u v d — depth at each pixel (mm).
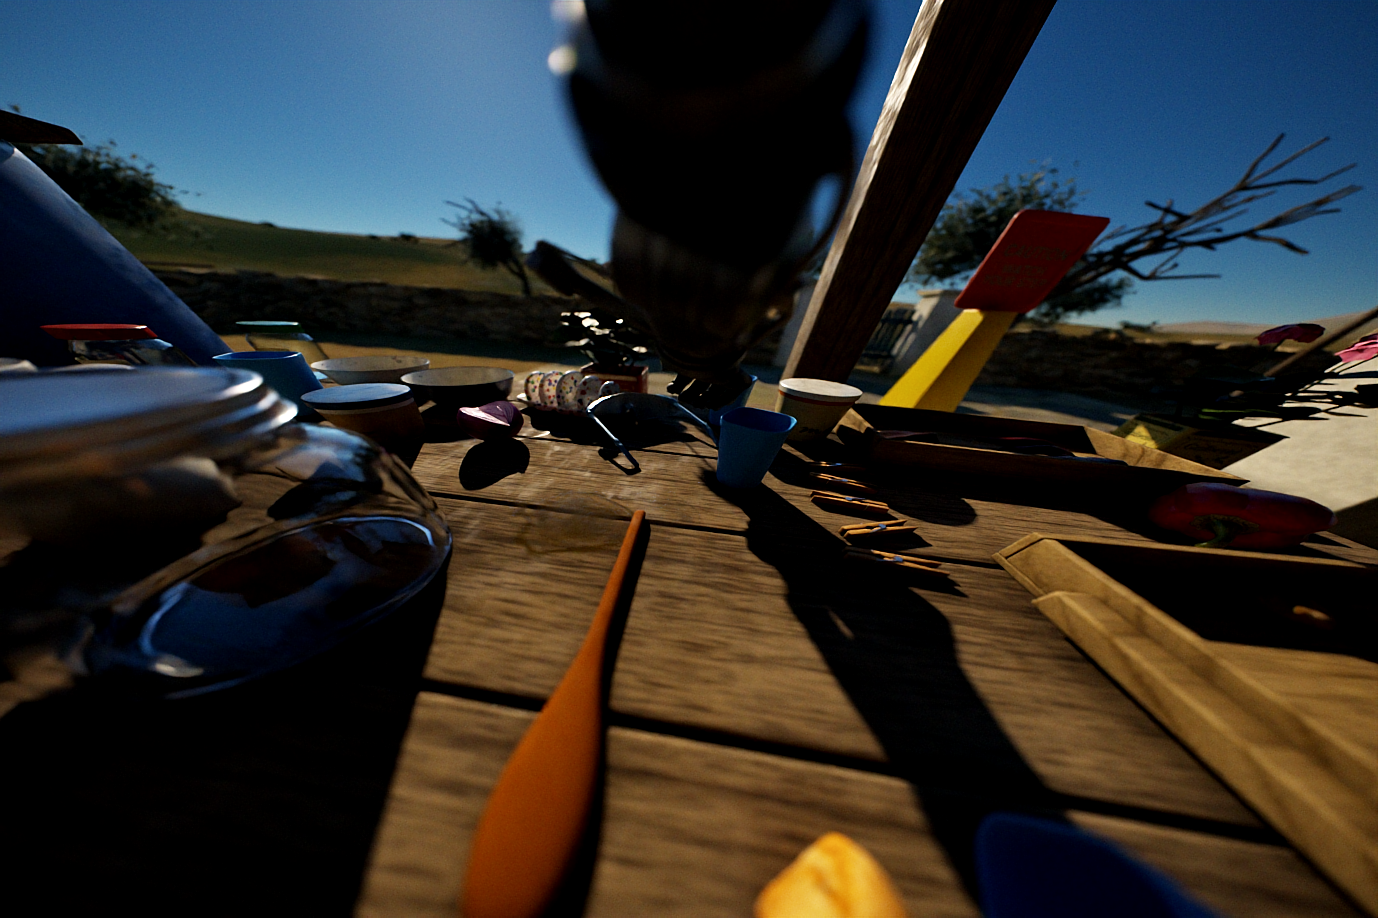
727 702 140
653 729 207
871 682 152
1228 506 253
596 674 140
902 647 170
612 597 176
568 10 51
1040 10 310
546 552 215
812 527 261
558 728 120
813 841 105
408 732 124
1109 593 173
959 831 109
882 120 416
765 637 170
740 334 126
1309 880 104
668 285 111
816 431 405
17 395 99
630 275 114
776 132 58
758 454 258
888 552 242
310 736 121
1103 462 367
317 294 5306
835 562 225
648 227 99
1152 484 344
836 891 83
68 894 87
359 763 115
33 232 388
